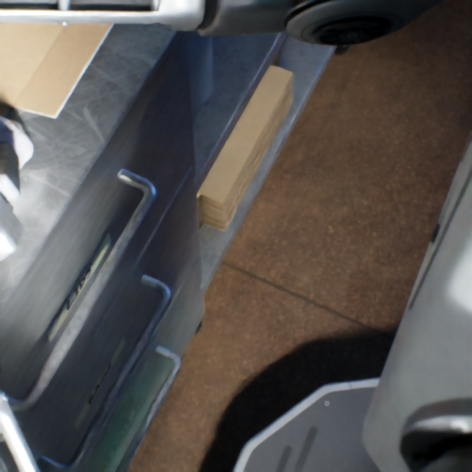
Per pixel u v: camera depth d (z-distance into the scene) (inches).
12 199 23.99
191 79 46.13
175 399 63.03
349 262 67.23
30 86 30.85
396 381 13.63
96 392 42.88
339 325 65.26
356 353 64.44
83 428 43.40
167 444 61.78
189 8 25.47
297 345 64.64
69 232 30.36
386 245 67.80
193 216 46.29
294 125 65.75
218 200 57.88
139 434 48.62
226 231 61.19
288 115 64.87
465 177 11.89
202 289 59.59
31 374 33.79
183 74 35.87
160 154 37.29
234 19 26.10
